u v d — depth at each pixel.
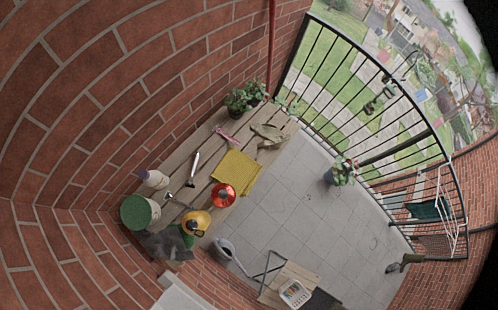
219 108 0.823
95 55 0.211
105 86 0.276
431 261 0.702
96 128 0.323
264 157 0.704
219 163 0.680
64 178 0.304
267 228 1.338
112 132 0.377
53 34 0.116
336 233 1.309
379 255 1.185
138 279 0.397
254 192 1.439
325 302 1.057
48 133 0.211
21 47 0.077
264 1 0.430
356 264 1.181
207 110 0.737
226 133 0.736
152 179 0.518
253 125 0.746
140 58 0.300
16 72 0.091
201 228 0.425
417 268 0.880
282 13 0.567
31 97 0.142
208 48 0.445
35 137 0.184
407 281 0.897
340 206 1.397
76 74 0.202
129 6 0.189
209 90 0.629
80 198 0.396
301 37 0.849
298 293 0.791
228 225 1.343
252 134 0.738
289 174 1.498
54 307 0.095
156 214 0.563
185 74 0.458
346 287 1.099
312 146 1.597
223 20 0.391
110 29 0.198
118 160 0.467
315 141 1.617
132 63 0.293
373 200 1.408
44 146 0.213
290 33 0.792
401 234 1.240
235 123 0.754
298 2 0.571
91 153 0.352
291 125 0.760
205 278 0.776
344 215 1.366
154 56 0.326
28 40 0.082
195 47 0.403
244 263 1.234
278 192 1.442
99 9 0.152
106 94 0.291
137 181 0.650
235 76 0.708
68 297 0.145
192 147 0.711
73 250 0.268
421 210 0.639
